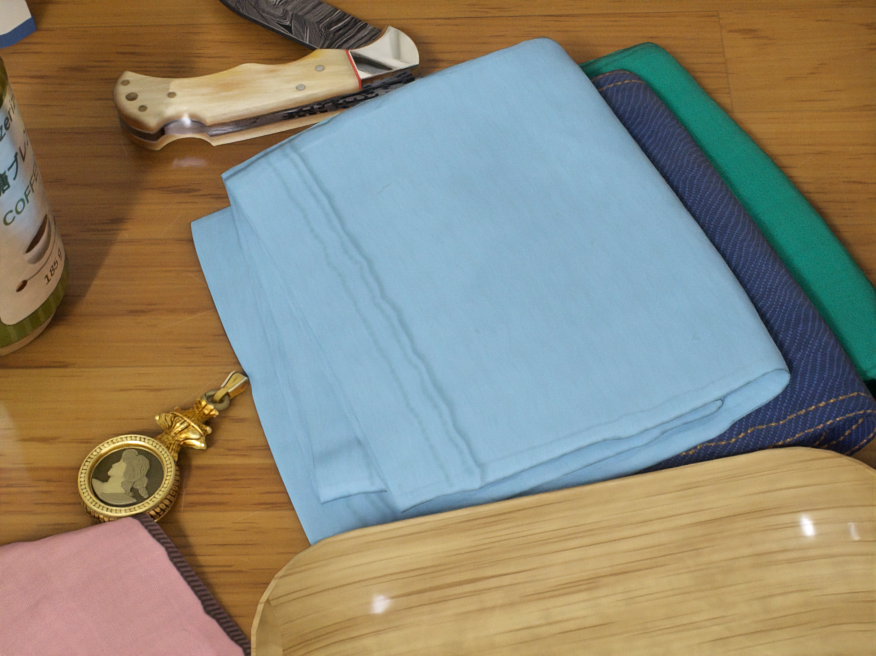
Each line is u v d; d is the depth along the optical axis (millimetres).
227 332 487
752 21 564
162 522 449
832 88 542
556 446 431
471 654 418
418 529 419
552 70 504
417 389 449
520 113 499
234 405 473
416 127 500
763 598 425
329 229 488
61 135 545
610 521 425
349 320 470
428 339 457
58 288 483
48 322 493
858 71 546
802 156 523
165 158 536
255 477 457
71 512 453
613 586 427
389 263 475
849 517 424
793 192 498
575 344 448
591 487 422
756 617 421
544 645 419
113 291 502
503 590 425
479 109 502
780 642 417
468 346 452
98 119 549
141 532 435
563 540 425
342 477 445
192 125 532
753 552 430
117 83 539
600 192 479
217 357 484
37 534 449
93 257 511
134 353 486
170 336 490
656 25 565
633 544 428
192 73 561
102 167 535
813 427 433
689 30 563
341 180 496
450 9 575
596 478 433
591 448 435
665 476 424
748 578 428
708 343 441
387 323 464
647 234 466
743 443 436
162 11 581
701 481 425
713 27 563
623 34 563
